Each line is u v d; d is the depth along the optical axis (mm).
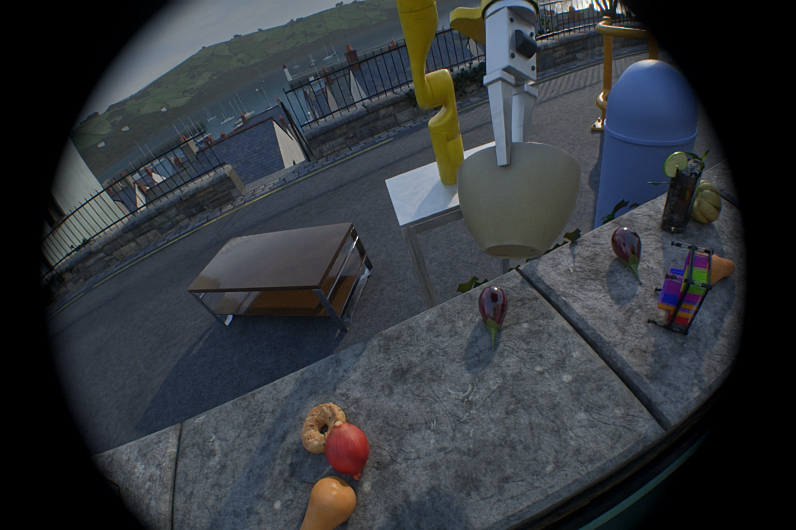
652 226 652
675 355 448
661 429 390
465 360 570
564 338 540
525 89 364
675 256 575
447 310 664
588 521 624
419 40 695
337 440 456
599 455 394
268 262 2073
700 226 603
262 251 2213
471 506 402
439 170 997
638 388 447
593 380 470
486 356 563
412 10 637
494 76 342
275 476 511
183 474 558
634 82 1188
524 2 325
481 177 400
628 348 486
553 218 384
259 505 480
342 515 403
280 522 452
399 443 497
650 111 1168
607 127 1429
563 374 494
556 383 487
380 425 529
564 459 407
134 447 638
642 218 680
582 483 381
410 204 990
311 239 2118
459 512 401
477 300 659
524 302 622
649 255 599
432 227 945
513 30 337
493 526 378
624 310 536
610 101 1340
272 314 2111
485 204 401
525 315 600
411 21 659
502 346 568
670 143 1201
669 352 455
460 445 466
